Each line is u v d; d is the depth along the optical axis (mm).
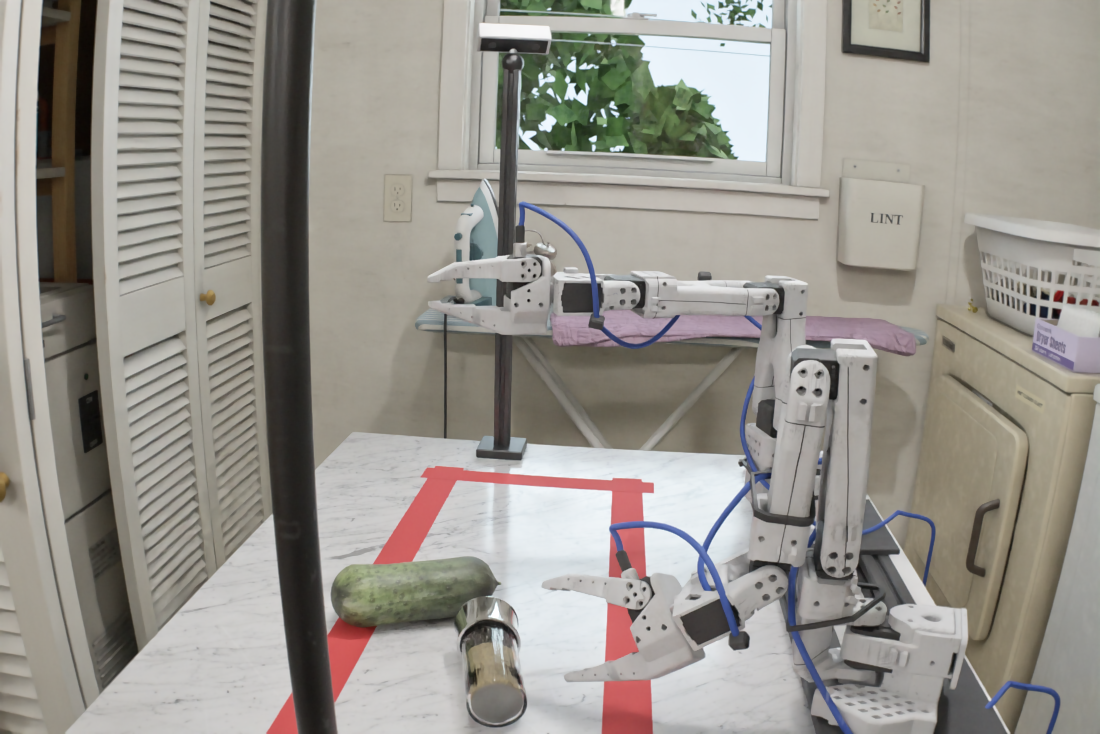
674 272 2127
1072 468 1389
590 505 1023
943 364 2016
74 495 1512
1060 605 1372
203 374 1803
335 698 619
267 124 298
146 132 1483
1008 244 1730
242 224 1992
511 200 1112
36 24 703
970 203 2038
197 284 1752
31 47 702
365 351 2219
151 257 1576
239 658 657
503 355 1159
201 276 1769
